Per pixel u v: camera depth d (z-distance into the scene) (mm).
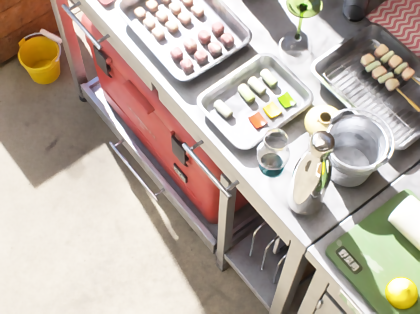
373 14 1636
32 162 2417
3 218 2324
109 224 2315
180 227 2310
